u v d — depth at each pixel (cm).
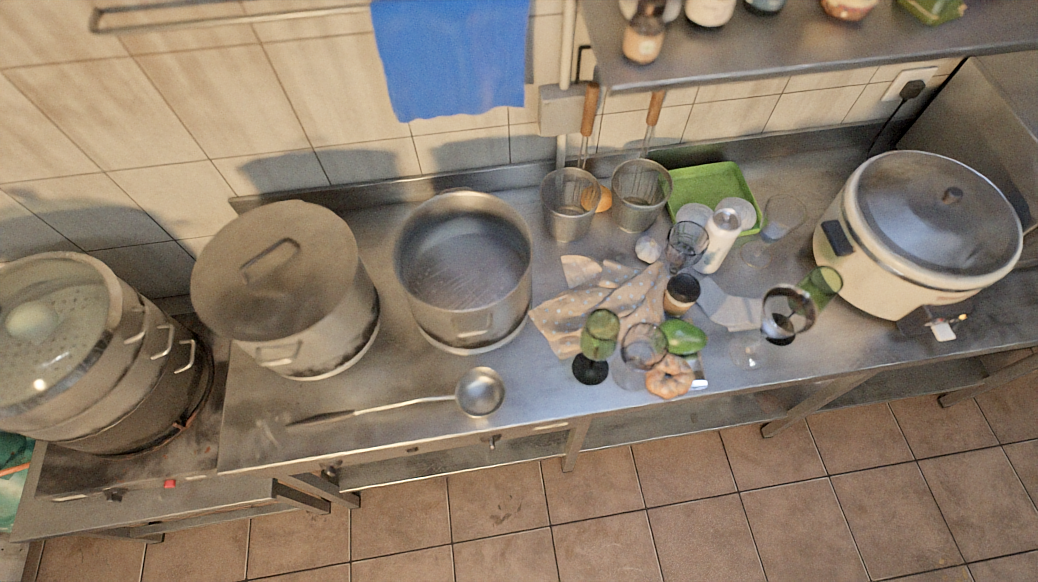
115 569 162.5
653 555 165.4
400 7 82.5
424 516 170.2
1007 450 181.3
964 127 117.8
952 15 85.7
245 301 91.0
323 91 100.7
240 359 110.8
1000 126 109.8
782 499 173.4
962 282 97.0
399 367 110.2
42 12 80.6
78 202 114.7
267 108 101.9
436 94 97.4
